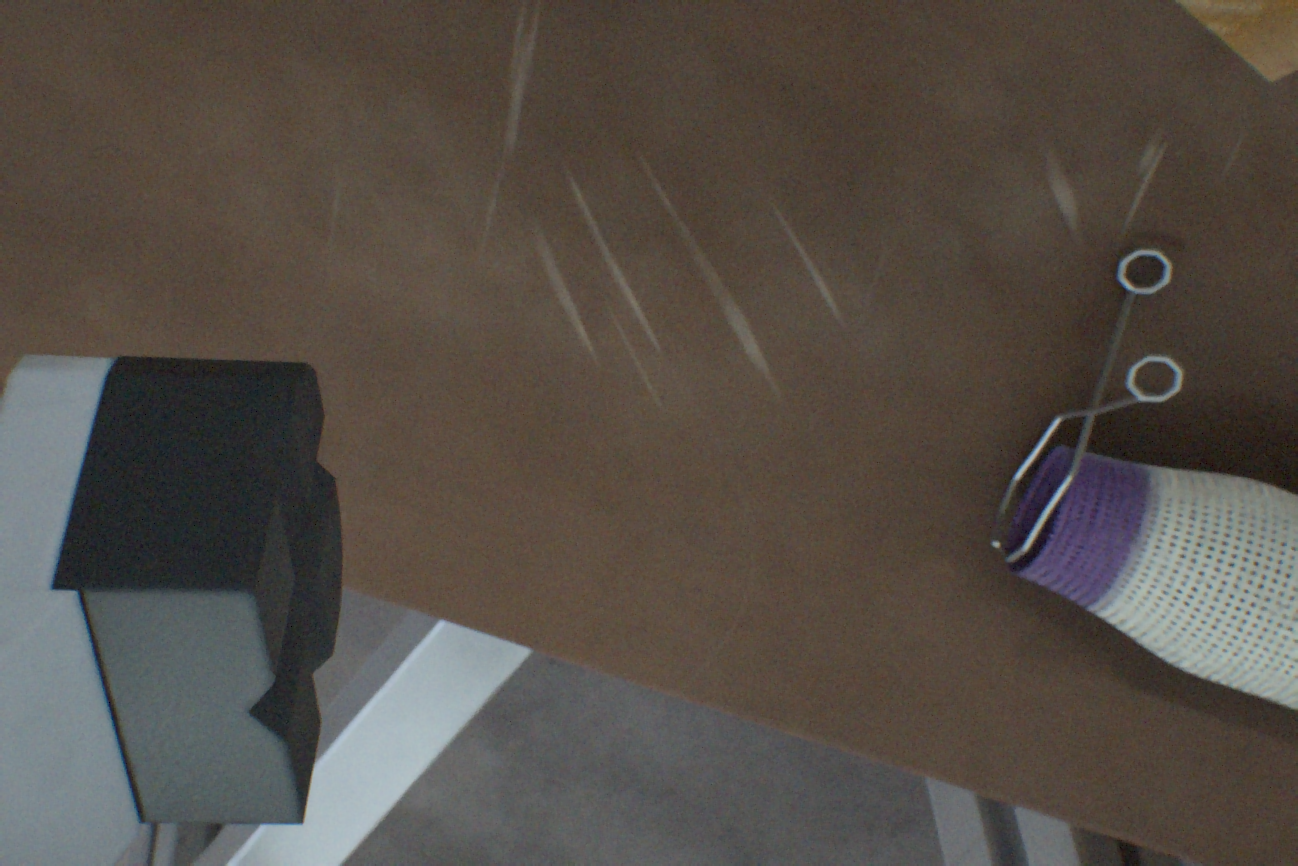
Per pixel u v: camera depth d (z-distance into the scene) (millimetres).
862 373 378
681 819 1376
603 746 1356
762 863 1390
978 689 400
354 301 370
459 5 353
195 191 362
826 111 362
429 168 363
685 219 367
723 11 355
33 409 146
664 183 365
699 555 389
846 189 366
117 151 360
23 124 357
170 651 141
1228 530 371
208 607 139
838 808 1378
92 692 142
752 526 387
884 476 385
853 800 1376
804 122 362
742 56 358
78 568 139
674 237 368
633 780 1365
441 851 1378
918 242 370
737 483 384
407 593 389
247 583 138
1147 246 372
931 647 397
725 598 392
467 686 1173
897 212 368
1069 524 370
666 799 1371
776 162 364
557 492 384
